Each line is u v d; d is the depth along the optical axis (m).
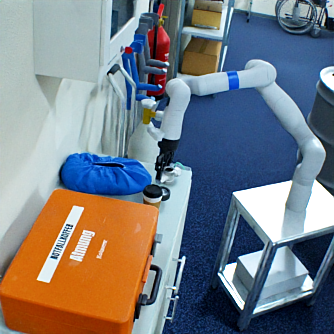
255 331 2.150
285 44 5.832
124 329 1.039
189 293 2.321
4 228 1.254
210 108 4.039
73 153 1.765
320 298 2.349
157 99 2.678
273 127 3.870
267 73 1.565
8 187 1.233
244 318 2.069
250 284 2.140
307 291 2.206
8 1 1.001
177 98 1.521
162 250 1.440
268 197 2.003
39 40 1.187
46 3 1.123
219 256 2.224
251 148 3.548
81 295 1.070
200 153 3.418
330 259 2.065
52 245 1.196
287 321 2.211
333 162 2.654
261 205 1.952
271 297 2.146
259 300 2.126
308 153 1.763
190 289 2.344
